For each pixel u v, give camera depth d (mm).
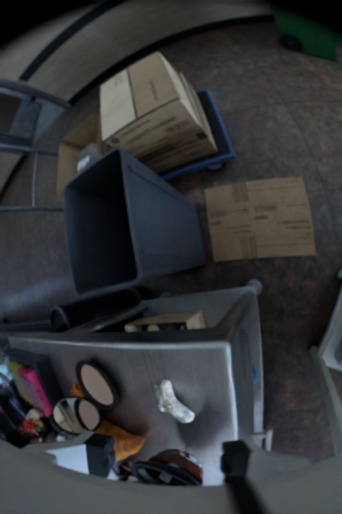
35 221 1656
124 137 477
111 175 535
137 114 395
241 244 911
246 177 817
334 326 684
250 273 934
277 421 1038
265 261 890
